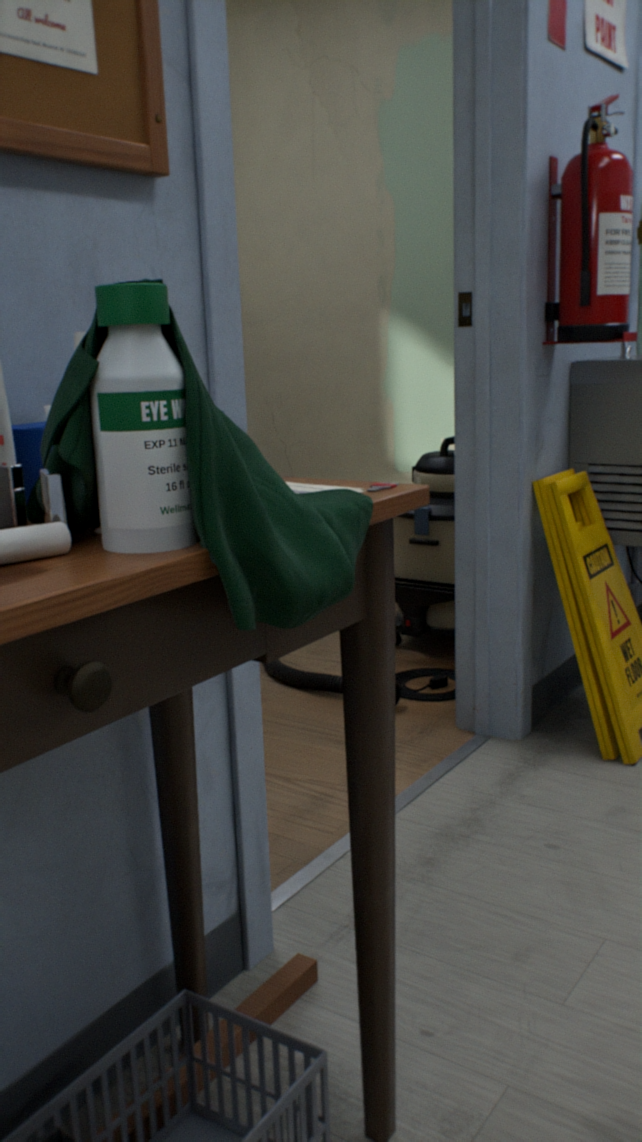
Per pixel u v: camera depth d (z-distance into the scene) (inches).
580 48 85.79
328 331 185.76
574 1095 47.44
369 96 171.23
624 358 89.82
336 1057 50.54
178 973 50.60
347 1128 45.97
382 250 175.90
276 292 190.61
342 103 174.42
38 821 43.97
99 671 25.54
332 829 74.11
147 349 27.65
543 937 59.92
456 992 55.20
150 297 27.44
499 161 78.94
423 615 110.55
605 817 74.38
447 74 162.55
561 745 87.61
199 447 28.01
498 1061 49.84
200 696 52.32
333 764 85.45
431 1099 47.52
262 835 57.37
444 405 175.23
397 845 71.42
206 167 47.94
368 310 180.00
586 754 85.56
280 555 29.82
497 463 84.41
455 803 77.49
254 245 191.26
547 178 82.75
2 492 31.93
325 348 186.91
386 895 42.31
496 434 83.91
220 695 53.70
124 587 26.05
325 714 96.94
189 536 29.12
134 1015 50.29
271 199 186.91
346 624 37.70
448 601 107.11
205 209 48.22
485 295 81.47
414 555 111.74
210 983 55.27
